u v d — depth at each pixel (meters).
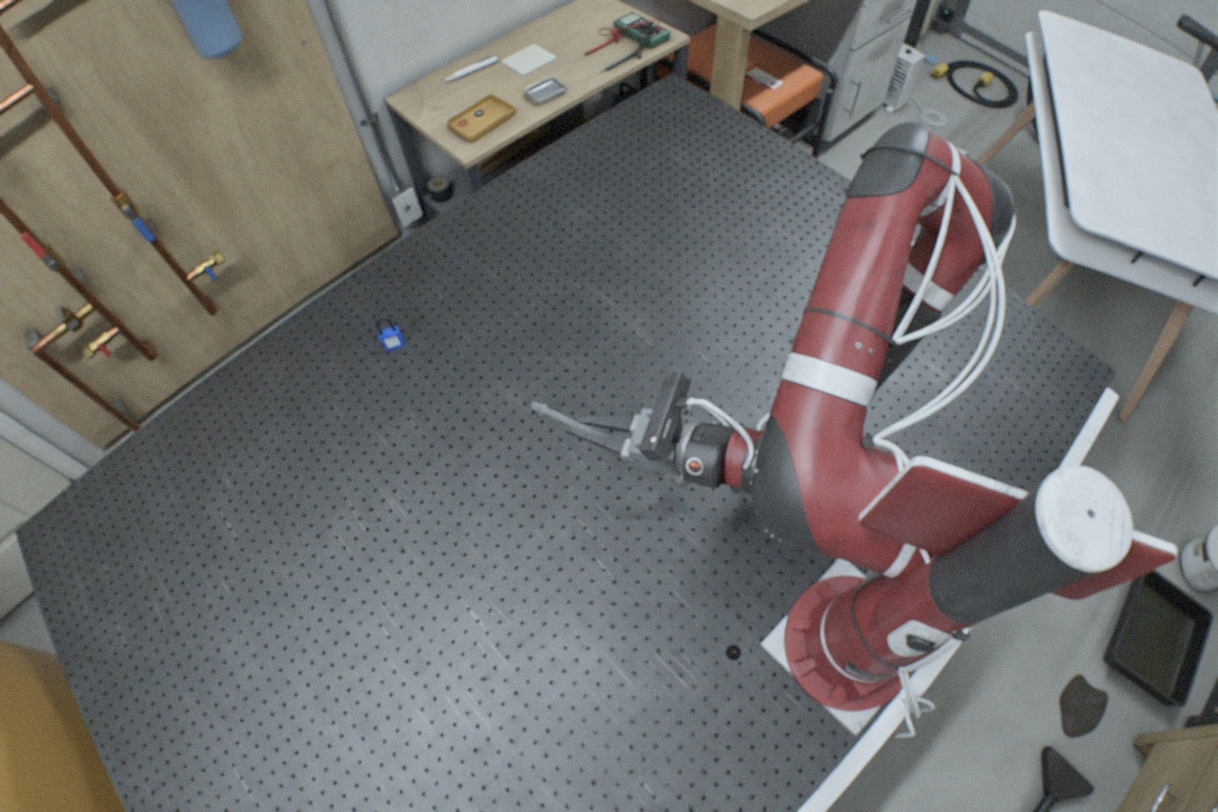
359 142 1.655
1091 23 2.453
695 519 1.070
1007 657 1.596
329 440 1.169
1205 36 1.790
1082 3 2.427
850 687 0.865
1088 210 1.410
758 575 1.018
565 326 1.273
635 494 1.096
